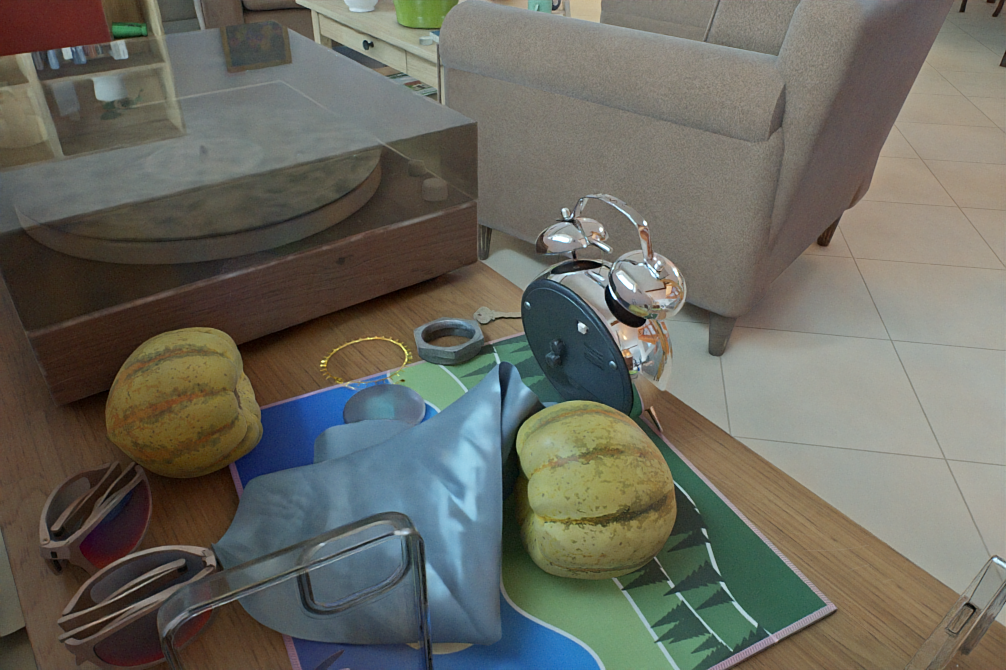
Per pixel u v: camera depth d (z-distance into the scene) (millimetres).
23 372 579
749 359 1725
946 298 1952
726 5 1487
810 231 1756
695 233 1548
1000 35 4249
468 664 385
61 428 529
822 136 1382
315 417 537
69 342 508
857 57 1292
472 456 409
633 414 488
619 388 475
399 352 607
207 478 492
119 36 3531
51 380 513
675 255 1602
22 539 450
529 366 589
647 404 486
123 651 369
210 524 461
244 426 462
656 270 448
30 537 451
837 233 2242
